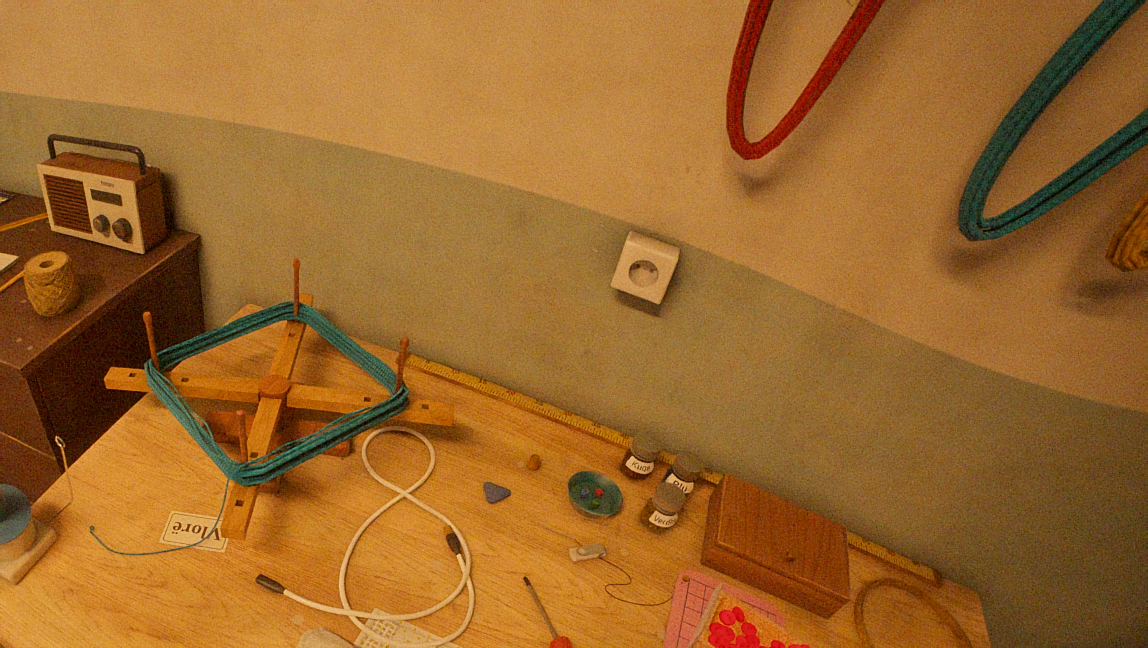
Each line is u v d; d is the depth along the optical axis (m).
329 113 0.853
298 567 0.825
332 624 0.778
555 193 0.803
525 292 0.931
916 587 0.858
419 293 1.015
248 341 1.112
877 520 0.890
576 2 0.621
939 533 0.847
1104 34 0.436
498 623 0.794
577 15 0.630
